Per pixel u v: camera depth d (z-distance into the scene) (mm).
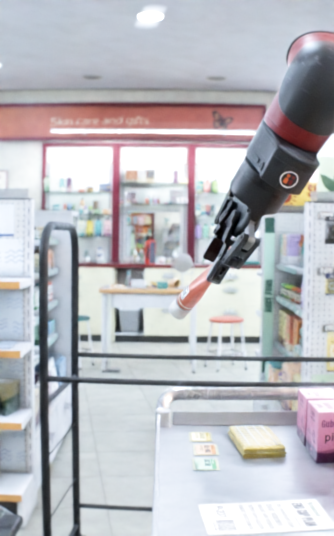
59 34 6402
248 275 8560
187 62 7497
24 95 8909
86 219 8949
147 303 6700
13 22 5982
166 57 7290
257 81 8369
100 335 8658
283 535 791
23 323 3253
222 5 5528
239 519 840
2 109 8897
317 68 850
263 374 4718
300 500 901
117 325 9015
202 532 803
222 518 844
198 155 8911
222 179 8924
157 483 901
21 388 3265
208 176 8923
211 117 8896
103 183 8930
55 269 4574
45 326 2236
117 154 8877
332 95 854
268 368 4495
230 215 984
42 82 8515
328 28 6048
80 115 8899
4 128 8907
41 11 5690
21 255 3240
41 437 2251
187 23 6053
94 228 8953
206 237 8765
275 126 897
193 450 1130
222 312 8579
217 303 8575
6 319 3252
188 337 8656
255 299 8572
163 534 797
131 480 3696
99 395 5727
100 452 4186
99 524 3089
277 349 4715
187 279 8564
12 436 3274
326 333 3252
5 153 8940
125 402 5498
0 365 3261
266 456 1090
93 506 2742
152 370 6844
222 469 1037
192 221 8908
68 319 4706
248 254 956
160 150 8910
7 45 6750
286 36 6373
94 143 8872
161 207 8940
